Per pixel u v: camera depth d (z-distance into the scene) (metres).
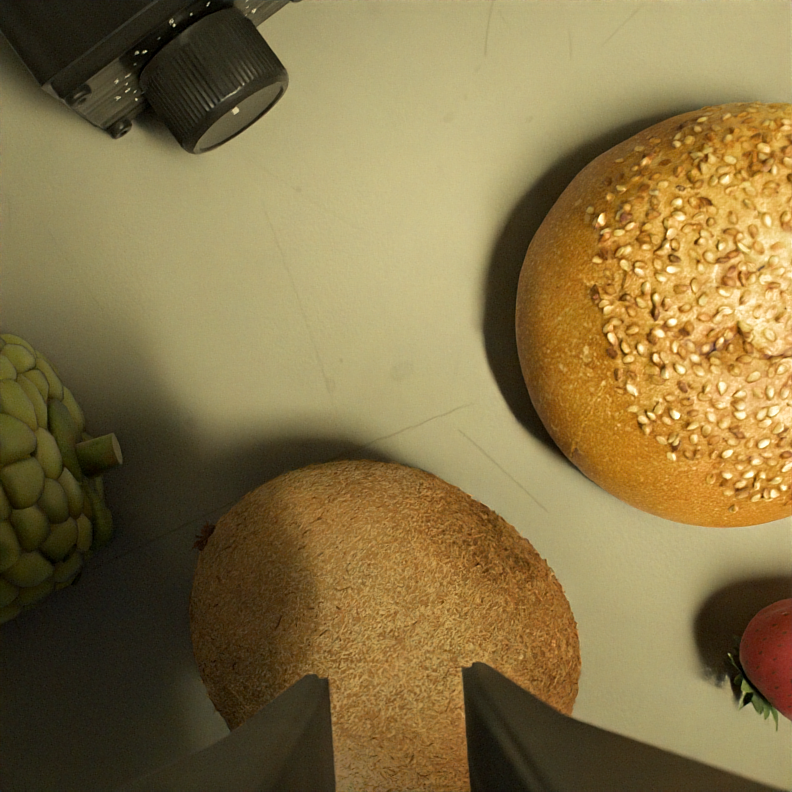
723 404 0.186
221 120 0.190
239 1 0.193
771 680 0.204
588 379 0.194
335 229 0.219
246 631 0.176
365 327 0.220
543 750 0.086
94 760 0.225
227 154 0.218
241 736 0.097
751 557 0.223
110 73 0.183
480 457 0.221
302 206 0.219
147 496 0.222
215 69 0.185
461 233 0.219
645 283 0.187
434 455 0.221
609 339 0.190
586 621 0.223
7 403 0.179
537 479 0.222
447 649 0.174
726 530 0.222
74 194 0.219
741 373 0.185
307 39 0.217
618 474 0.200
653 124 0.218
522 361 0.207
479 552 0.182
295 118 0.218
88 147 0.218
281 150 0.218
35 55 0.178
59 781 0.225
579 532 0.222
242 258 0.219
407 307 0.220
